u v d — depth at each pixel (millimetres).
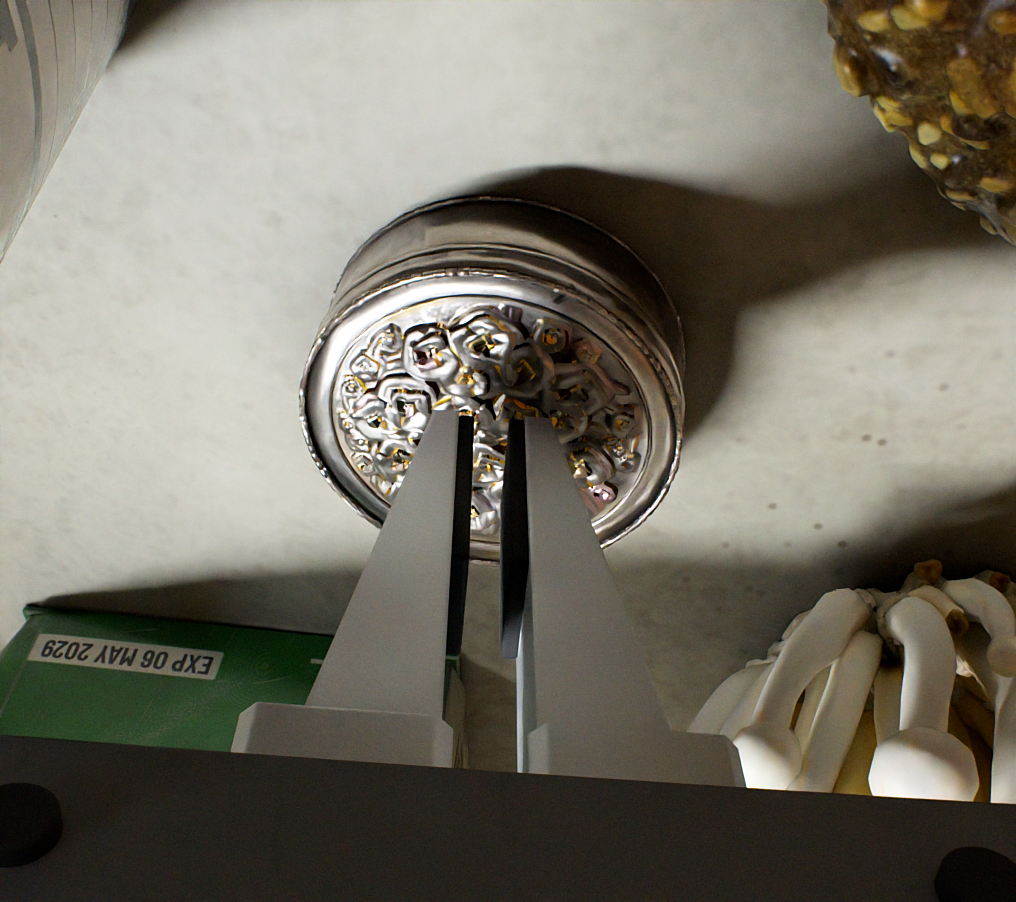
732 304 175
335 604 234
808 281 171
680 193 164
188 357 196
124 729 225
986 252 164
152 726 225
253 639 239
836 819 88
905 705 167
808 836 86
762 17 146
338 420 178
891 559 205
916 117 132
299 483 213
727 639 225
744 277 172
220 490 217
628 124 158
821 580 211
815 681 199
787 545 207
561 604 128
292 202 173
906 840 86
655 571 215
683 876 82
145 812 83
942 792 154
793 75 151
